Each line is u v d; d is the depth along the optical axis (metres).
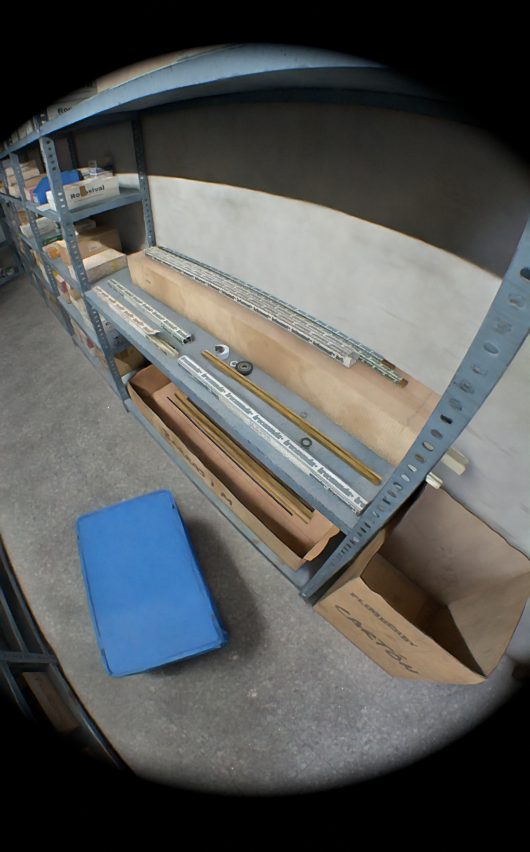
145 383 1.705
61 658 0.975
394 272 0.645
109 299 1.116
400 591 1.193
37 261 2.225
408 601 1.162
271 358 0.826
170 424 1.649
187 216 1.056
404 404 0.648
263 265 0.937
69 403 1.872
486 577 0.864
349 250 0.696
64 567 1.233
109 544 1.024
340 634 1.108
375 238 0.628
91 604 0.872
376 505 0.495
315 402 0.791
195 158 0.847
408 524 1.058
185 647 0.824
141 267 1.099
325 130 0.535
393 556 1.243
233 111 0.644
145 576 0.962
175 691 0.950
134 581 0.948
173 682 0.972
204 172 0.861
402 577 1.248
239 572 1.279
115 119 0.824
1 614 0.877
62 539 1.318
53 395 1.916
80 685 0.917
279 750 0.814
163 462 1.621
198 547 1.344
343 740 0.830
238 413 0.773
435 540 0.984
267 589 1.234
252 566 1.297
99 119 0.788
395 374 0.685
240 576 1.268
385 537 0.826
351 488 0.636
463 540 0.876
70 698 0.828
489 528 0.771
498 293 0.208
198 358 0.924
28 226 1.940
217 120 0.695
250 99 0.582
